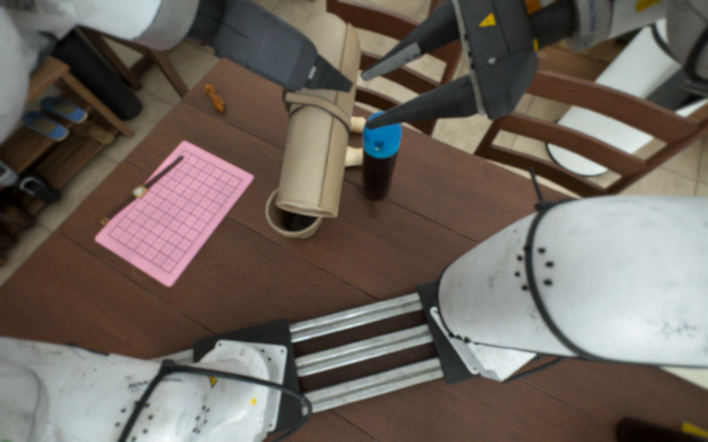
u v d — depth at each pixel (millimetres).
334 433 529
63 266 647
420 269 636
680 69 997
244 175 722
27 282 634
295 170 336
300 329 570
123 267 644
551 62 1557
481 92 261
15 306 616
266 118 790
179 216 684
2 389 132
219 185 713
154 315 607
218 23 214
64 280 635
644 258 117
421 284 588
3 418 129
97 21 164
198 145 760
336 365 542
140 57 1819
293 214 672
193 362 540
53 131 1351
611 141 1322
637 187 1539
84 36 1536
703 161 1592
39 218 1510
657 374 558
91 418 267
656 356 126
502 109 270
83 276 638
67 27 179
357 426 533
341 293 619
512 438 523
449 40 324
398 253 649
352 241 661
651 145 1633
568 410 538
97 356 310
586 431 526
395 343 555
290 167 340
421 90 871
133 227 675
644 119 665
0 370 136
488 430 528
